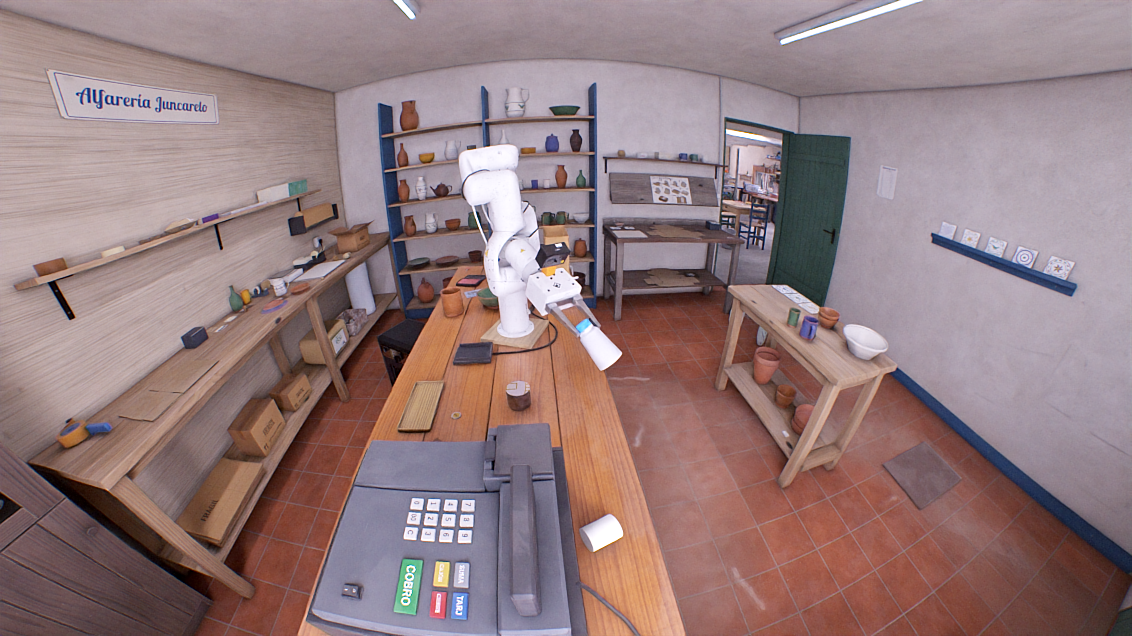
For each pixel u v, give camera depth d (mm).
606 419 812
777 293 1930
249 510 1040
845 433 1412
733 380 2079
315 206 2400
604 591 434
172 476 905
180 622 544
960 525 911
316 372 2137
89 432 498
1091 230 607
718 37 1787
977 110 1064
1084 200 616
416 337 2089
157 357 936
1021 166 895
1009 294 1097
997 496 945
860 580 900
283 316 1482
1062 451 731
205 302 1298
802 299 1828
